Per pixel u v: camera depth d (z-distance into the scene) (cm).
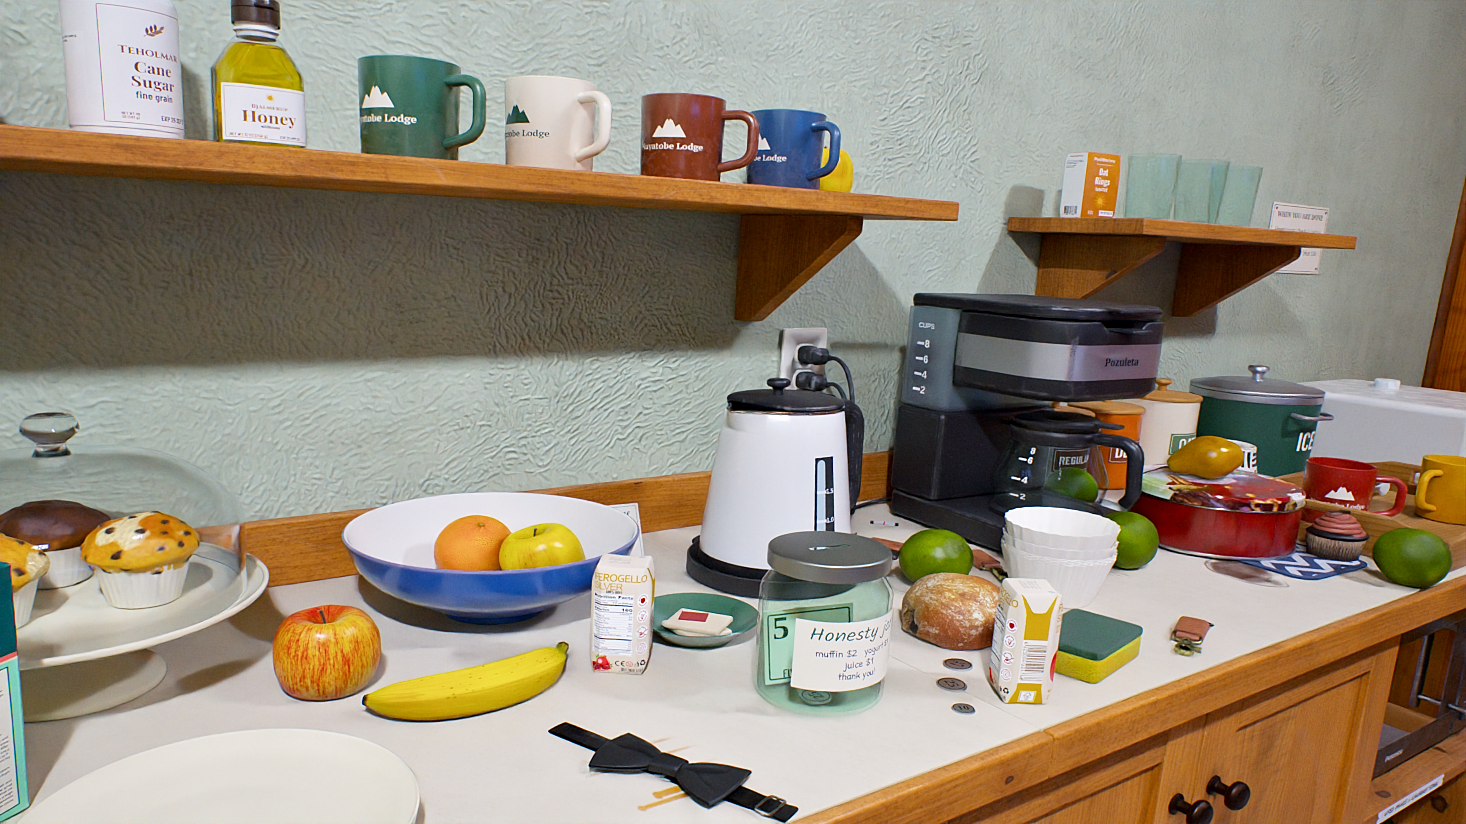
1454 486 137.2
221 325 91.9
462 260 103.4
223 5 86.7
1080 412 145.4
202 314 90.8
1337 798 115.7
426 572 80.8
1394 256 220.4
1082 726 75.8
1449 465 137.2
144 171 72.0
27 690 71.1
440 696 71.0
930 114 135.2
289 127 79.7
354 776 60.7
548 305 109.7
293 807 57.9
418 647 84.9
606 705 75.8
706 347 122.6
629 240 113.6
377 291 99.2
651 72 110.8
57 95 81.5
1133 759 85.9
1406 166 214.9
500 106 102.2
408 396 103.1
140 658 77.3
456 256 102.9
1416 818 163.7
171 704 73.0
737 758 68.8
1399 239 220.0
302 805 58.1
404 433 103.7
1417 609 108.7
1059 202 153.7
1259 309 193.2
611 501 117.0
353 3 92.4
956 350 120.9
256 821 56.4
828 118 125.7
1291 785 107.8
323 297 96.4
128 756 65.7
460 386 106.1
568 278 110.3
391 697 70.9
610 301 113.9
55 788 61.8
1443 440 164.1
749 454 99.8
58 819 54.8
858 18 125.2
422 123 82.5
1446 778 139.8
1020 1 140.3
